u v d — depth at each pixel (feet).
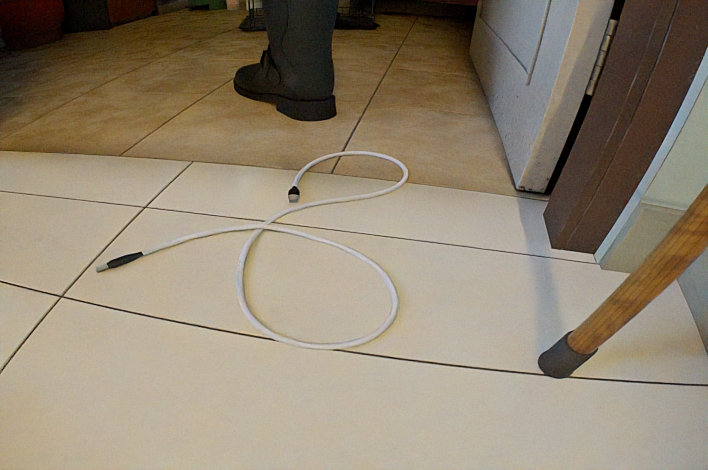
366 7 6.527
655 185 1.092
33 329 1.089
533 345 1.104
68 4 4.911
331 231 1.481
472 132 2.195
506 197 1.690
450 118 2.340
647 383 0.991
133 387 0.966
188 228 1.476
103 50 3.967
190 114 2.319
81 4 4.905
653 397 0.948
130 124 2.222
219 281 1.275
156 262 1.332
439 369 1.045
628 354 1.068
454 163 1.901
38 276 1.256
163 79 2.911
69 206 1.576
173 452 0.837
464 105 2.532
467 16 5.545
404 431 0.905
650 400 0.942
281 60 2.053
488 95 2.549
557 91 1.335
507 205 1.644
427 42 4.109
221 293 1.236
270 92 2.353
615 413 0.920
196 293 1.232
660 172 1.056
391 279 1.302
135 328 1.116
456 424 0.919
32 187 1.694
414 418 0.933
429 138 2.105
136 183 1.713
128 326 1.120
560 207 1.408
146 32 4.734
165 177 1.752
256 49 3.646
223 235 1.449
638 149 1.070
